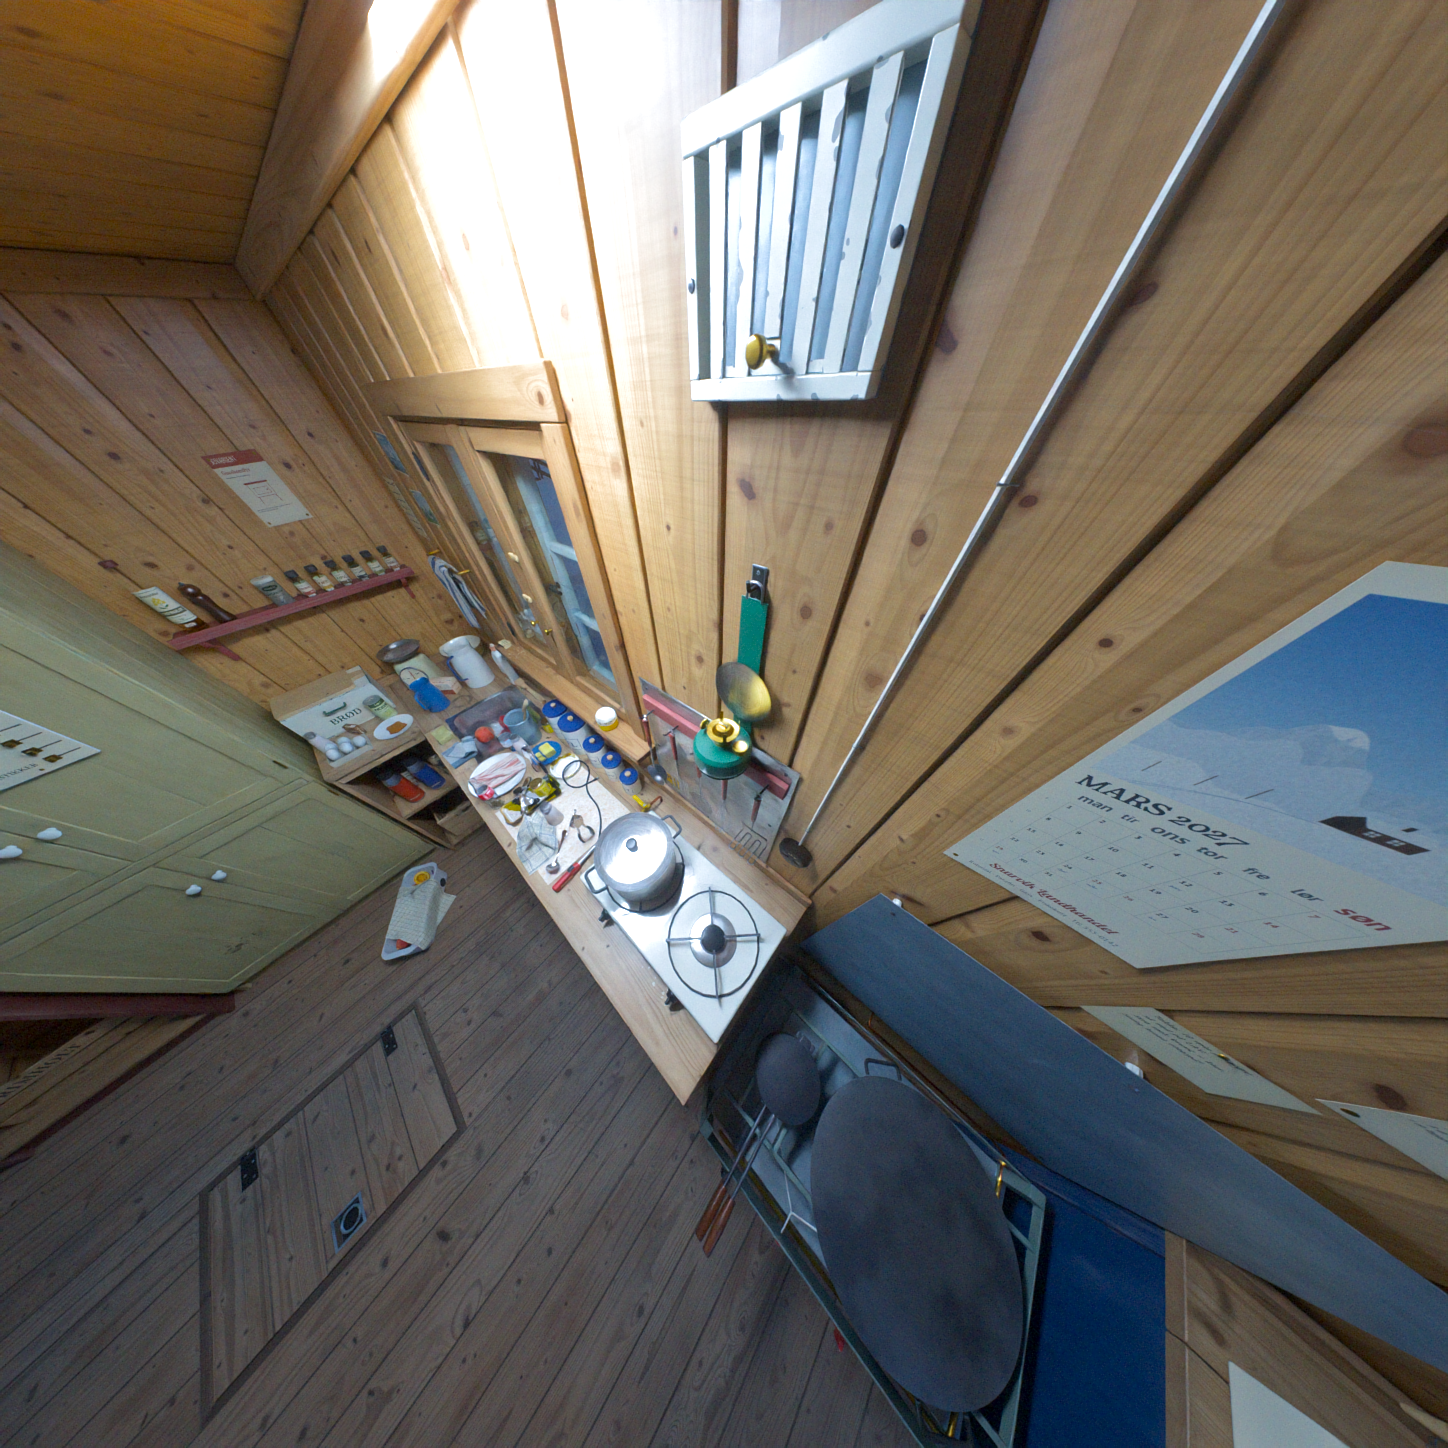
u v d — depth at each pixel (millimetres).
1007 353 194
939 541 266
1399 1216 339
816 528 323
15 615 790
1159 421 175
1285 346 146
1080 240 161
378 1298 1041
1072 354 177
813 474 297
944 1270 704
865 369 222
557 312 373
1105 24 134
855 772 492
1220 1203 472
